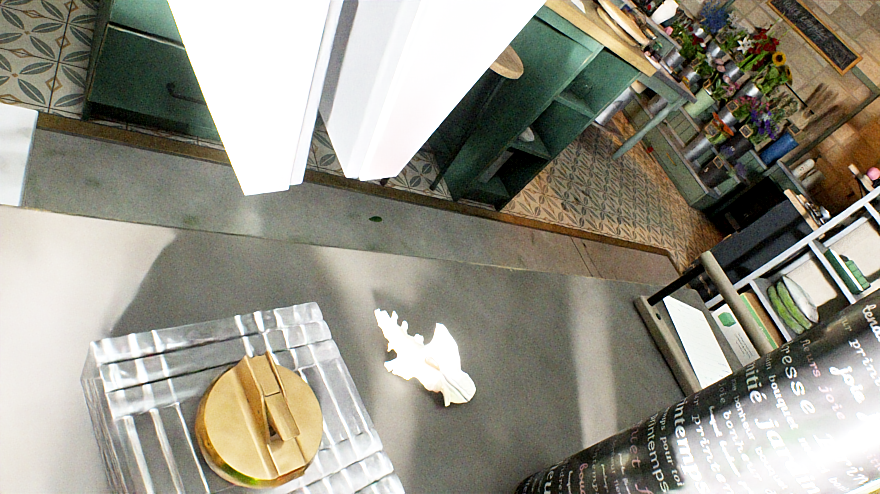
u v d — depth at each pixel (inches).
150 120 55.18
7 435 6.73
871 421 6.81
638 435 9.97
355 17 2.23
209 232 11.30
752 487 7.96
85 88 51.78
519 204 100.58
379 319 12.20
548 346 16.60
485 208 91.35
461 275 16.03
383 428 11.01
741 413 8.29
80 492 6.95
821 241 113.10
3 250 8.20
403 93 2.22
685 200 184.92
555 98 73.57
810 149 182.47
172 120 56.27
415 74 2.14
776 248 118.24
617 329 20.16
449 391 12.17
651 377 19.53
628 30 68.81
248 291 11.00
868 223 103.12
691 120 197.04
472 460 11.94
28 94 47.99
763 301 103.33
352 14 2.25
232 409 7.40
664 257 133.94
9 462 6.55
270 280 11.53
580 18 61.21
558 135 84.68
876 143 167.11
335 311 12.13
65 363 7.88
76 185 46.07
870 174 106.35
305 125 2.20
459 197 85.64
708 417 8.79
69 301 8.50
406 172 82.62
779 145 182.54
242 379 7.61
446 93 2.34
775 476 7.72
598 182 137.43
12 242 8.39
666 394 19.46
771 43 194.05
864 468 7.04
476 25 2.03
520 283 17.84
